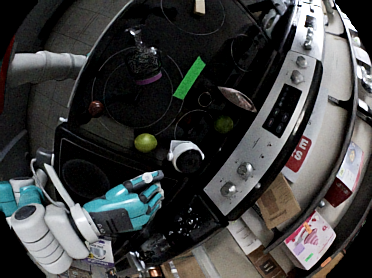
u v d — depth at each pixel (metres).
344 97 0.432
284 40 0.435
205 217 0.406
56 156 0.305
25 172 0.622
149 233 0.627
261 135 0.407
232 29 0.350
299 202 0.618
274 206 0.536
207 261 0.877
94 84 0.289
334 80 0.529
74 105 0.283
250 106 0.403
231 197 0.413
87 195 0.424
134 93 0.350
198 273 0.792
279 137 0.356
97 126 0.343
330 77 0.572
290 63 0.359
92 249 0.468
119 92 0.331
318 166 0.593
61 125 0.292
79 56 0.420
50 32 0.410
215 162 0.555
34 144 0.789
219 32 0.345
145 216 0.111
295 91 0.336
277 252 0.513
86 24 0.622
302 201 0.600
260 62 0.455
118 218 0.091
